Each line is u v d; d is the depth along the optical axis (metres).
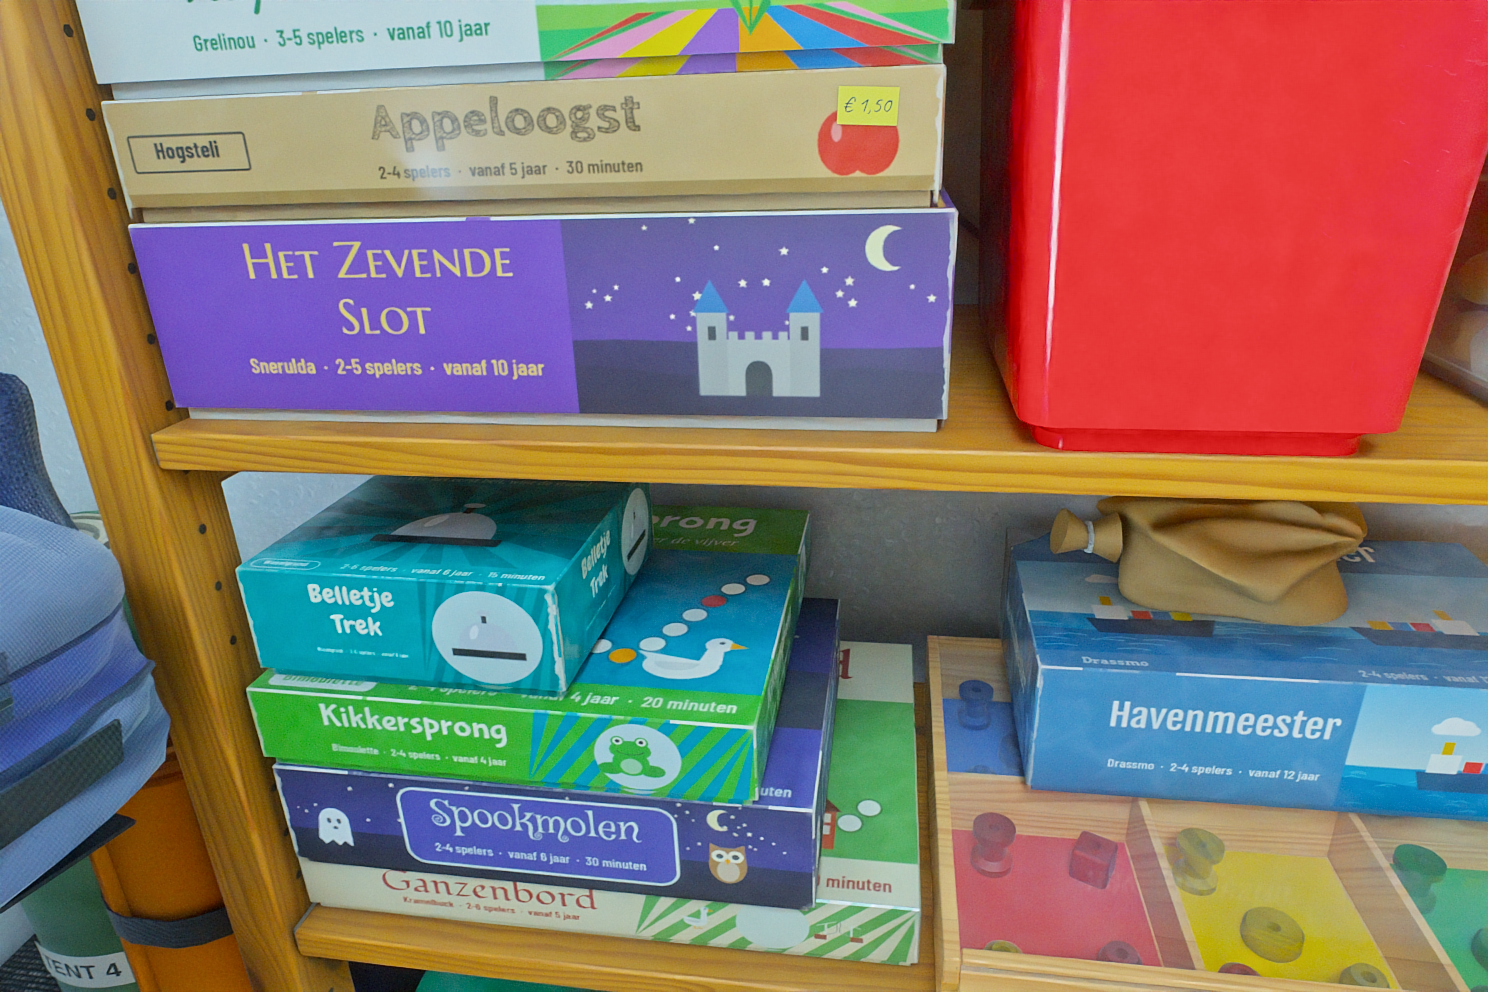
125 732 0.382
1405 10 0.283
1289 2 0.287
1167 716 0.519
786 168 0.358
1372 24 0.286
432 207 0.389
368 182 0.386
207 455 0.425
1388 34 0.286
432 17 0.359
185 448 0.425
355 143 0.380
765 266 0.372
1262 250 0.317
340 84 0.378
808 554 0.680
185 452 0.426
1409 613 0.554
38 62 0.368
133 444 0.426
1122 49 0.299
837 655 0.646
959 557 0.731
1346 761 0.514
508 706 0.466
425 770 0.488
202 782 0.502
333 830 0.518
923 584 0.745
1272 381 0.335
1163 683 0.511
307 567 0.470
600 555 0.510
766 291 0.375
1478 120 0.292
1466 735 0.496
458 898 0.534
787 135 0.353
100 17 0.380
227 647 0.486
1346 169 0.303
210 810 0.510
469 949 0.527
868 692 0.669
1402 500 0.350
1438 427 0.377
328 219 0.397
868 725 0.633
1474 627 0.538
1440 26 0.283
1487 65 0.286
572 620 0.471
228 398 0.432
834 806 0.561
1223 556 0.531
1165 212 0.317
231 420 0.440
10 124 0.376
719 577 0.588
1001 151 0.414
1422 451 0.352
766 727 0.483
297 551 0.489
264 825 0.520
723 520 0.671
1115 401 0.347
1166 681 0.511
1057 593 0.591
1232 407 0.341
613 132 0.363
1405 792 0.516
